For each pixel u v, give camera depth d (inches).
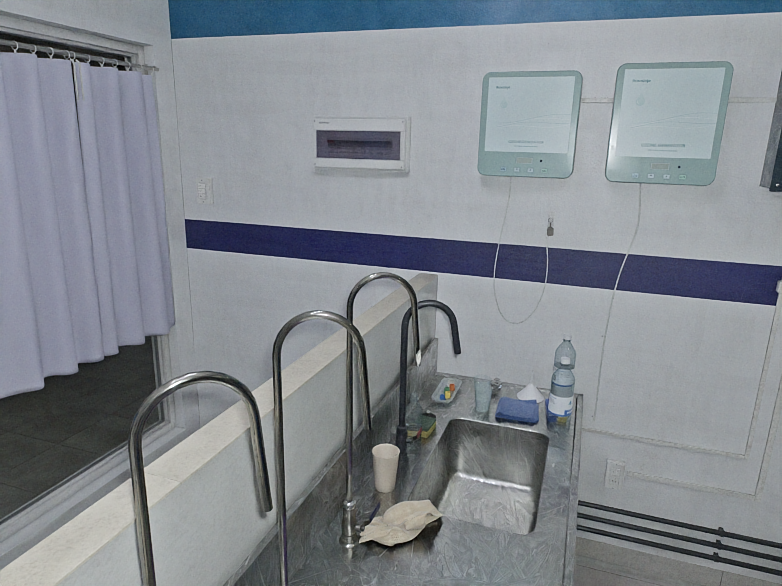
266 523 47.44
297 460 51.73
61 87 78.87
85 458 125.46
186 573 37.68
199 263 110.44
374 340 68.10
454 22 84.04
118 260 93.65
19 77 73.75
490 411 83.42
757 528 87.10
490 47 83.22
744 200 77.11
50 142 80.34
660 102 74.19
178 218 107.44
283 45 93.83
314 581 50.45
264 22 93.97
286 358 108.98
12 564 28.70
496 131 81.98
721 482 87.24
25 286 76.22
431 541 55.93
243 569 42.91
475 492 79.67
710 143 73.42
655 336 85.27
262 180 101.31
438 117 88.21
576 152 82.75
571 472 67.68
